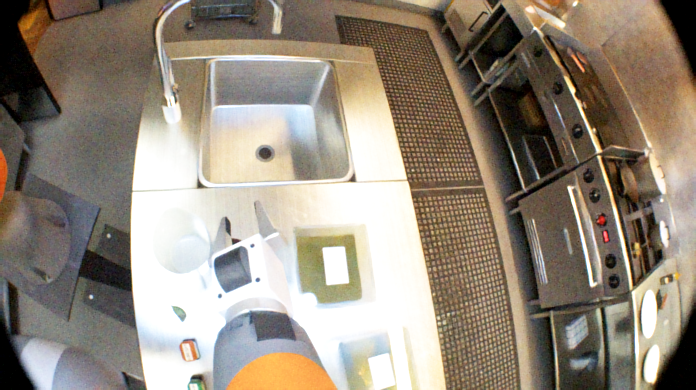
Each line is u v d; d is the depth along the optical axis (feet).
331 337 2.319
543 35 5.504
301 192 2.672
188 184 2.409
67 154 4.636
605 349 5.910
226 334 0.864
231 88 3.363
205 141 2.811
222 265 1.057
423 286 2.685
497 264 6.548
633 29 4.783
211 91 3.266
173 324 2.003
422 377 2.382
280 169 3.556
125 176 4.943
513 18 6.059
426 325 2.564
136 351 4.000
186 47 2.846
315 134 3.841
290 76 3.380
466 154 7.385
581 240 4.802
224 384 0.719
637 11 4.468
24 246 1.462
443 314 5.778
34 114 4.371
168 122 2.529
